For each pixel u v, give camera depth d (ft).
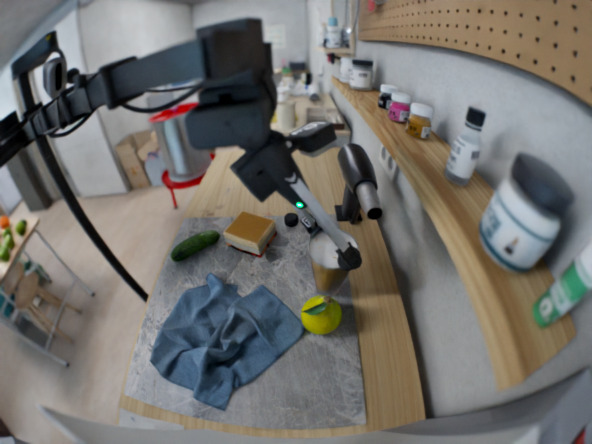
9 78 2.761
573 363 0.177
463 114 0.836
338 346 1.234
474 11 0.460
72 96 0.543
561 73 0.214
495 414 0.305
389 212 1.967
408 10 0.948
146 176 6.980
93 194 7.015
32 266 3.731
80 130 5.180
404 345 1.193
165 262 1.748
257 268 1.700
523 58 0.344
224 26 0.453
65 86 1.097
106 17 3.842
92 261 4.707
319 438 0.799
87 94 0.520
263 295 1.518
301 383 1.076
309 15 8.463
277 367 1.153
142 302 3.952
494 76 0.560
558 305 0.238
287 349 1.233
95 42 3.903
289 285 1.581
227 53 0.412
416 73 1.194
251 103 0.546
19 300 2.015
